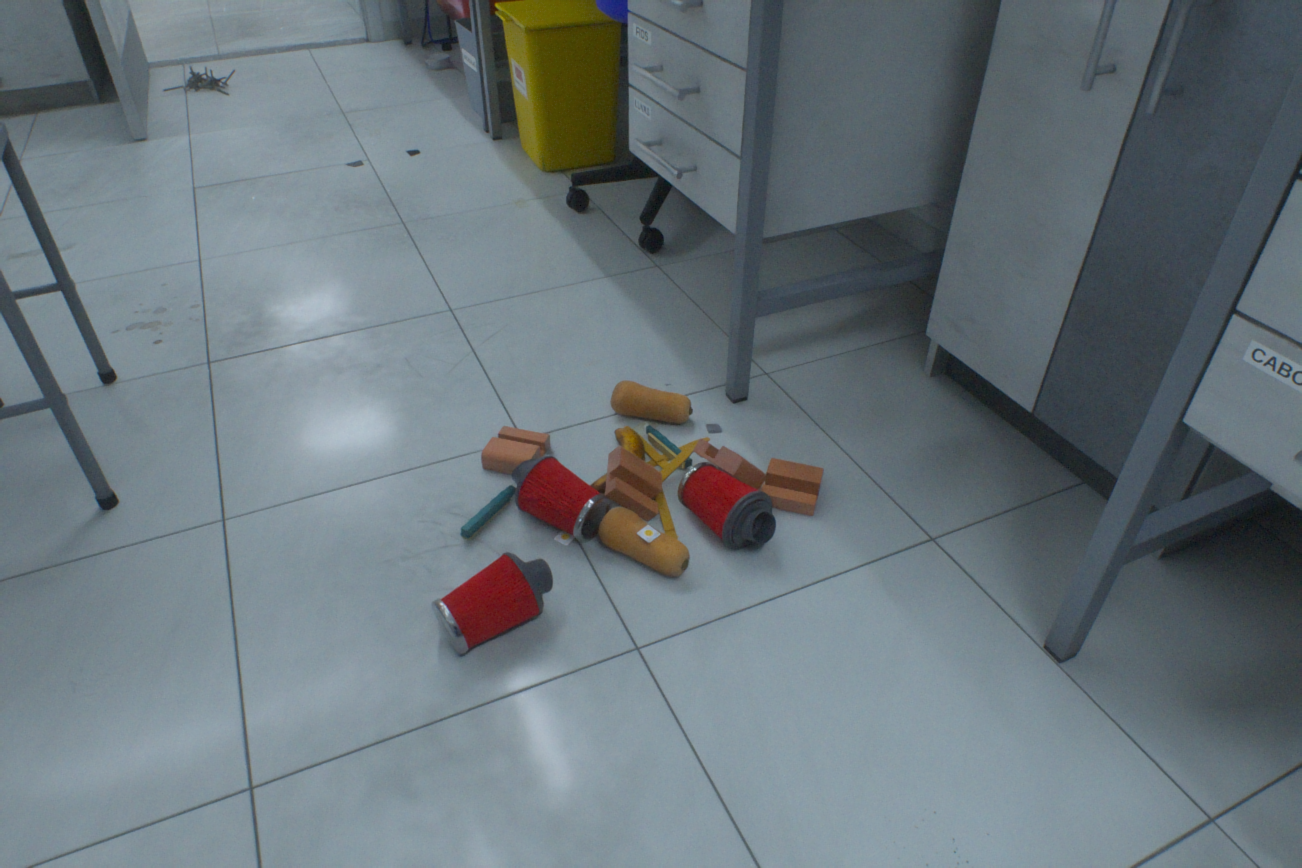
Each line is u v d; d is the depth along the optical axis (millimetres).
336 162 2337
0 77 2604
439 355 1571
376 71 3035
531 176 2249
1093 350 1153
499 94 2521
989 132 1219
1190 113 946
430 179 2236
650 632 1072
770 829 873
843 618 1088
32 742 947
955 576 1143
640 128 1505
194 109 2717
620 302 1723
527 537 1203
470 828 873
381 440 1375
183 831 868
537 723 970
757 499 1146
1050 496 1266
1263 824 869
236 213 2077
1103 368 1145
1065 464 1315
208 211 2089
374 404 1452
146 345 1603
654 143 1436
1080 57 1054
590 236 1963
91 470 1204
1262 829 865
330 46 3314
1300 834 860
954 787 907
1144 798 894
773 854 852
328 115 2654
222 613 1095
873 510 1245
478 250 1909
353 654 1045
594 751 942
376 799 897
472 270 1834
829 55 1182
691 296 1743
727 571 1152
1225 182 930
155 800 895
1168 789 901
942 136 1348
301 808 889
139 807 888
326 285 1783
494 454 1298
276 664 1033
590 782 913
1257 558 1165
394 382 1503
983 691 1001
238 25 3620
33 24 2569
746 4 1102
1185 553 1173
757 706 987
